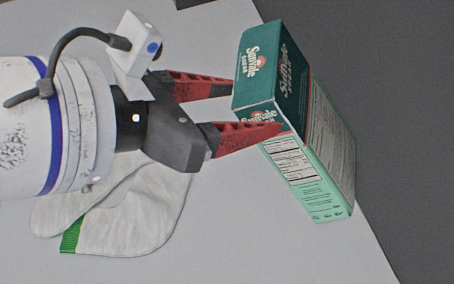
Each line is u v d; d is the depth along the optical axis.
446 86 0.839
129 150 0.726
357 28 1.030
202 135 0.714
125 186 1.279
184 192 1.264
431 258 1.031
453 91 0.827
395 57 0.943
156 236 1.216
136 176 1.280
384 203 1.139
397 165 1.045
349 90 1.134
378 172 1.123
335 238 1.223
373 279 1.185
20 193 0.660
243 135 0.752
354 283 1.182
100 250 1.206
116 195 1.269
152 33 0.673
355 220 1.240
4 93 0.625
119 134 0.704
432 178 0.949
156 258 1.208
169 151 0.714
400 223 1.101
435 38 0.828
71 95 0.653
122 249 1.207
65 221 1.224
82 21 1.482
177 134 0.707
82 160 0.666
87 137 0.660
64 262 1.205
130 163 1.288
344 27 1.074
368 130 1.110
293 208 1.253
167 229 1.223
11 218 1.249
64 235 1.221
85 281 1.188
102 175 0.694
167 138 0.709
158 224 1.220
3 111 0.621
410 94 0.935
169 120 0.714
